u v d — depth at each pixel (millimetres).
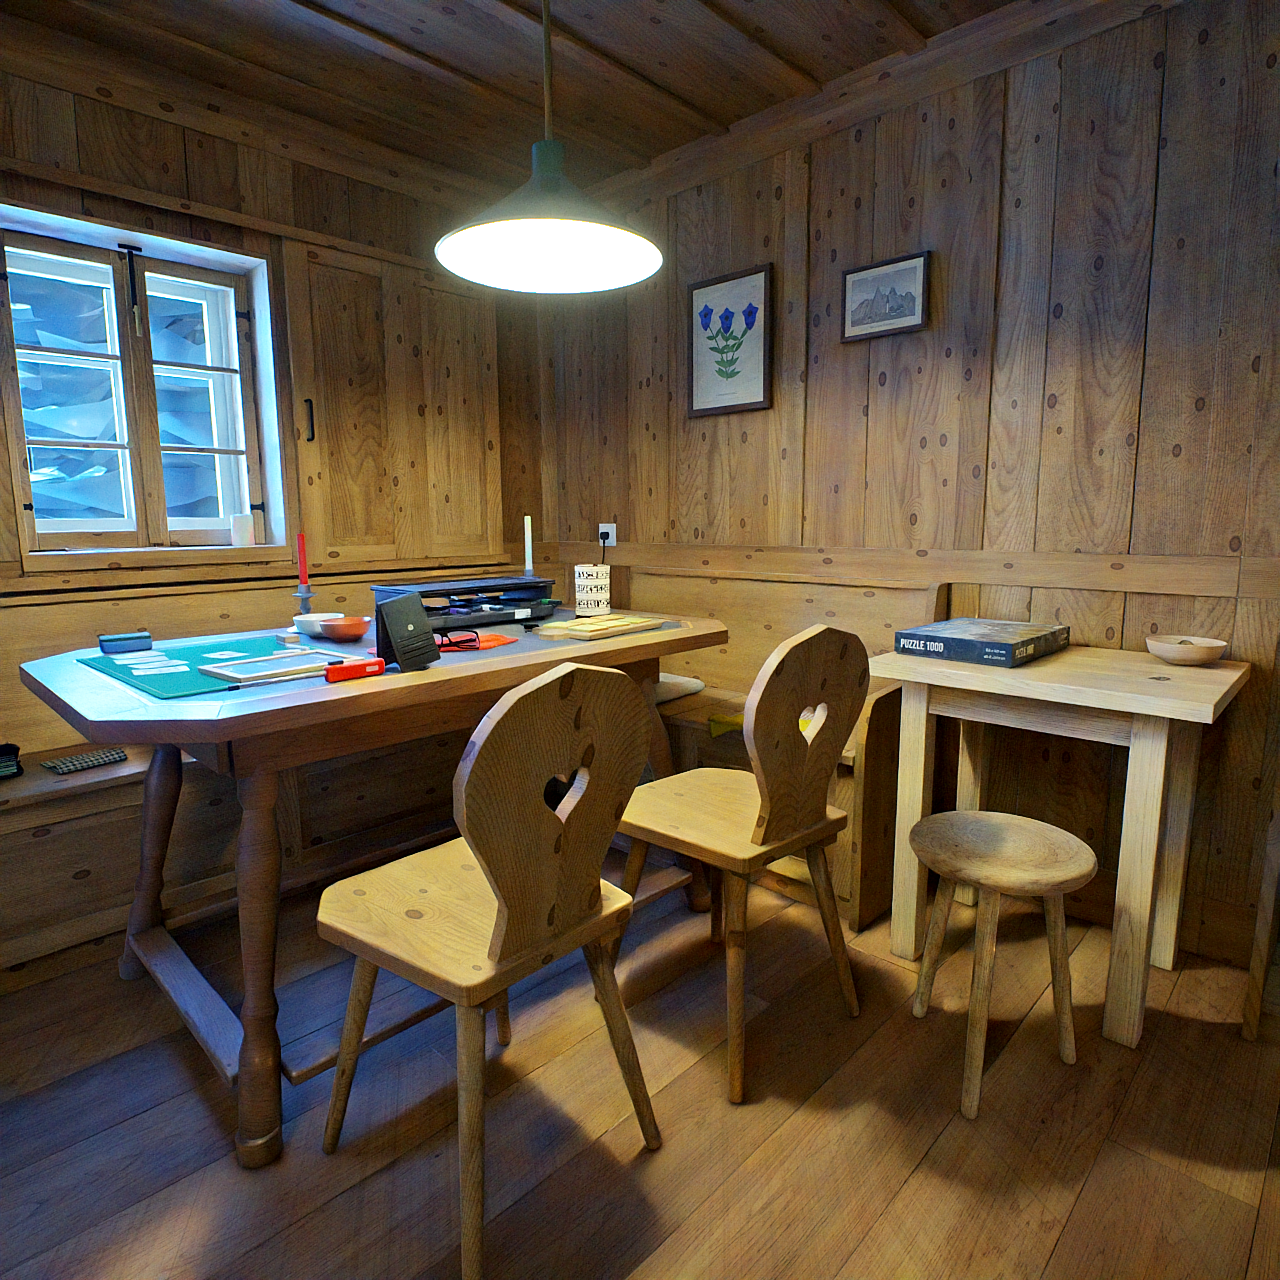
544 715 980
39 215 1956
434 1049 1535
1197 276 1693
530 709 959
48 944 1747
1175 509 1774
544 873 1057
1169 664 1675
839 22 1916
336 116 2345
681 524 2817
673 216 2681
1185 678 1529
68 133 1970
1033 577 1995
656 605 2877
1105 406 1848
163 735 1103
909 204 2115
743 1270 1071
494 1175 1235
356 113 2300
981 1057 1336
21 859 1698
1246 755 1724
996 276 1978
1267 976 1588
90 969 1810
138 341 2244
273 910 1309
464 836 951
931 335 2116
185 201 2126
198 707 1168
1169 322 1739
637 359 2874
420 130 2422
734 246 2522
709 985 1742
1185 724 1694
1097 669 1628
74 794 1733
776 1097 1399
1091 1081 1425
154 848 1718
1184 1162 1238
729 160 2483
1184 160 1684
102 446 2223
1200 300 1695
